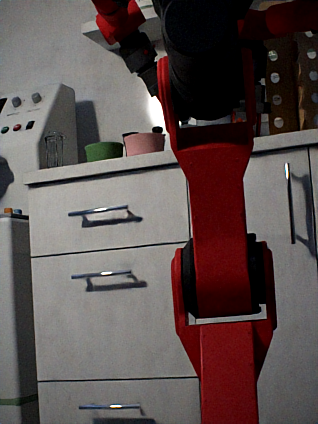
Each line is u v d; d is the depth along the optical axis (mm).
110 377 1860
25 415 1961
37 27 2601
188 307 1418
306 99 1918
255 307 1397
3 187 2199
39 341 1942
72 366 1901
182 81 1279
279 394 1702
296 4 1678
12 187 2188
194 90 1273
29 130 2221
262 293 1396
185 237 1813
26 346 2003
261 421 1713
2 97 2411
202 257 1388
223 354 1364
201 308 1401
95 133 2486
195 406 1774
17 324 1971
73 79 2531
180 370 1794
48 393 1922
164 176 1844
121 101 2459
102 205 1901
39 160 2170
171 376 1802
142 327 1838
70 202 1935
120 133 2452
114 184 1893
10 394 1949
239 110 1844
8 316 1966
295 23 1686
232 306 1395
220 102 1316
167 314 1817
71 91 2406
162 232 1836
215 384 1334
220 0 1167
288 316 1708
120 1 1716
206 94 1282
